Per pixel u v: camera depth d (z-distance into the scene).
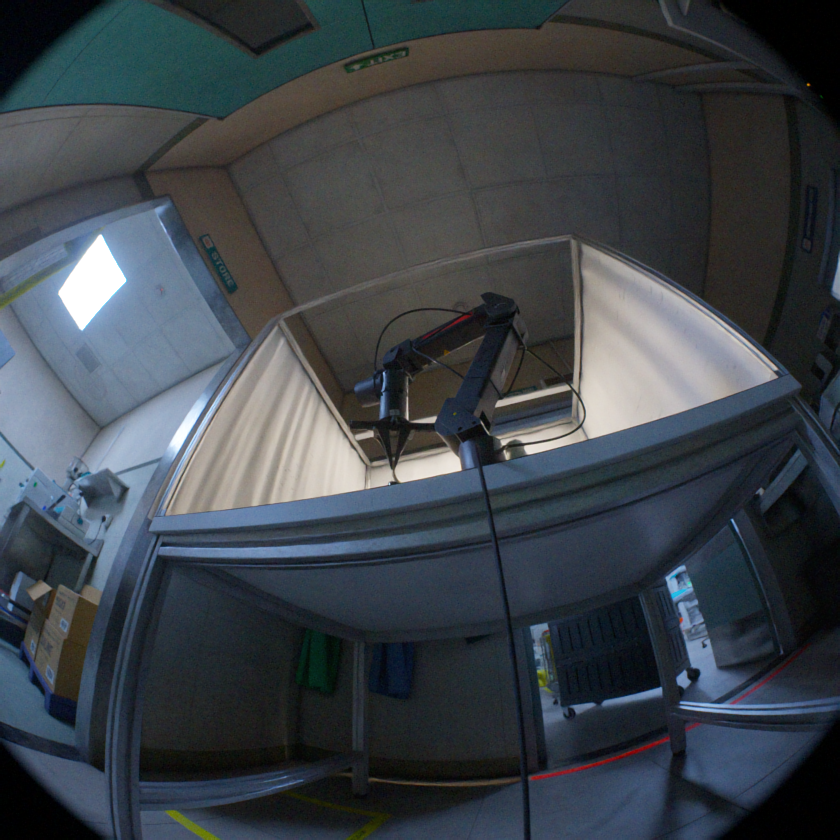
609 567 0.609
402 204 1.800
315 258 2.045
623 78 0.899
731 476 0.366
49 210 0.381
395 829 0.315
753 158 0.705
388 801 0.495
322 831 0.269
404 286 2.237
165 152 0.749
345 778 0.679
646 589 0.789
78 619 0.530
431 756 0.793
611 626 1.445
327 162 1.552
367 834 0.281
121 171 0.627
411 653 1.175
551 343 2.508
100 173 0.519
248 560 0.358
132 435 2.275
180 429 1.137
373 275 2.169
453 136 1.449
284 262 2.041
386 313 2.395
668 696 0.494
